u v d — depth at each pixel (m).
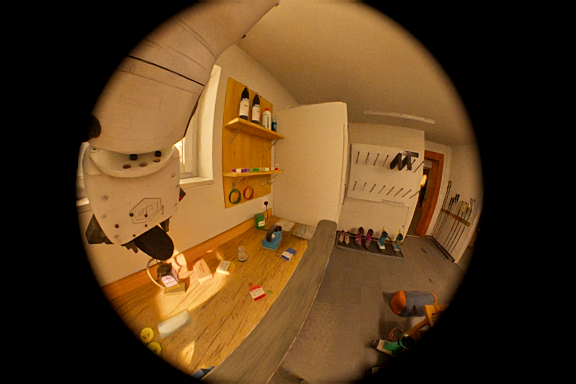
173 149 0.082
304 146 0.854
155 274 0.261
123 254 0.165
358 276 1.099
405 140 1.189
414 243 1.344
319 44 0.386
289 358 0.338
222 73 0.421
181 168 0.553
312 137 0.805
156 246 0.106
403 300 0.451
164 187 0.081
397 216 1.473
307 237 0.711
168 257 0.130
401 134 1.208
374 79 0.554
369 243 1.604
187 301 0.236
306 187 0.912
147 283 0.215
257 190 0.873
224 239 0.633
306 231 0.784
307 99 1.185
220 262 0.451
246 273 0.437
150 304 0.147
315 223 0.924
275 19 0.227
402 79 0.388
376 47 0.255
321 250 0.430
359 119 1.461
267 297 0.329
